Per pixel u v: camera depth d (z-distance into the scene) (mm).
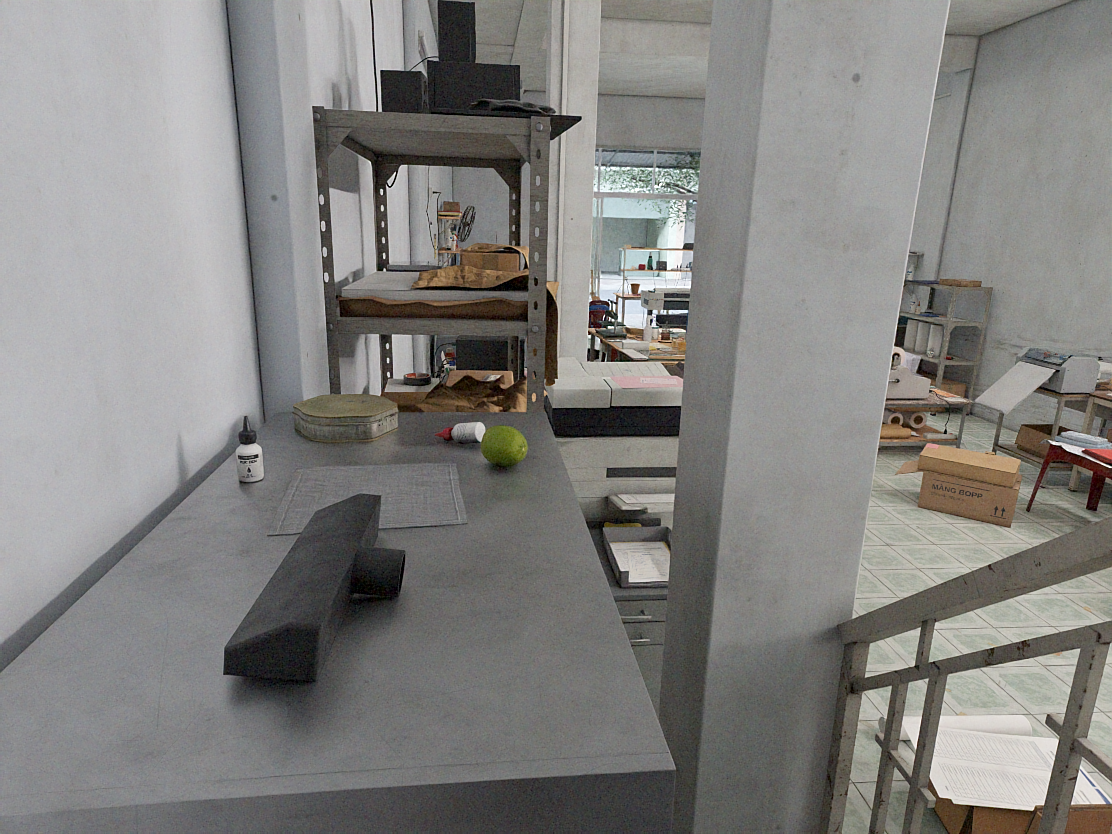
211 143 1002
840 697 1206
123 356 750
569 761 441
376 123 1370
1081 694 740
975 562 4138
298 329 1201
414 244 3974
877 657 3188
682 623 1322
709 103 1165
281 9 1111
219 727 463
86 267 681
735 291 1047
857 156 996
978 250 7393
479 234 11335
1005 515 4636
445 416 1206
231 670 499
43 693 494
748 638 1185
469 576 665
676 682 1364
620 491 2829
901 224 1028
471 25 2022
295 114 1188
